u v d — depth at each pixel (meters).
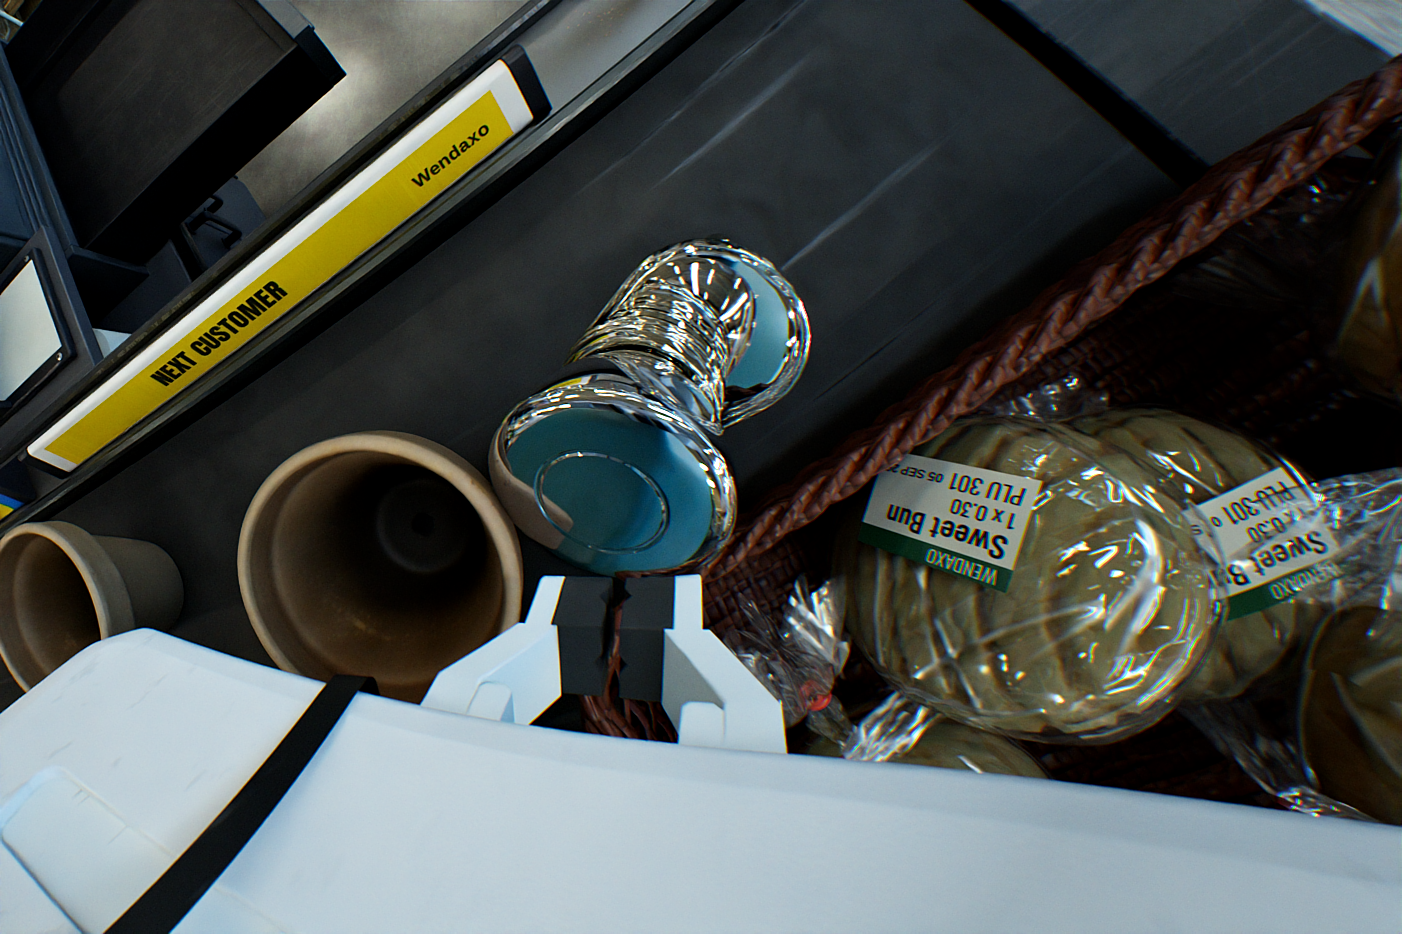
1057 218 0.087
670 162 0.203
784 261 0.167
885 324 0.136
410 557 0.260
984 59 0.103
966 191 0.112
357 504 0.264
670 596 0.070
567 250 0.234
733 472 0.101
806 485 0.106
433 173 0.254
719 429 0.107
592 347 0.155
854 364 0.144
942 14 0.113
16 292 0.476
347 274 0.296
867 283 0.142
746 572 0.161
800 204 0.163
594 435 0.125
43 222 0.547
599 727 0.130
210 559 0.340
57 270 0.461
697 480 0.104
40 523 0.301
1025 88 0.093
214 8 0.600
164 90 0.633
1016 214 0.098
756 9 0.172
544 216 0.243
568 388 0.130
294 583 0.231
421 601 0.236
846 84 0.146
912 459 0.096
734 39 0.180
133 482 0.386
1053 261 0.089
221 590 0.333
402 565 0.262
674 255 0.133
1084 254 0.081
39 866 0.058
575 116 0.216
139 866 0.055
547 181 0.242
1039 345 0.063
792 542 0.149
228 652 0.323
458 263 0.269
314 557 0.243
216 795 0.063
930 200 0.123
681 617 0.064
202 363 0.333
